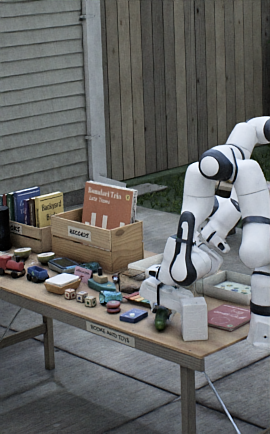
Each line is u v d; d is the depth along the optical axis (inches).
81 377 201.00
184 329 140.38
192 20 382.49
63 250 179.36
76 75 332.60
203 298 142.36
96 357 210.68
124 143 363.84
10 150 317.09
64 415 184.62
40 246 183.42
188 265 139.29
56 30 325.51
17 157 318.83
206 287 158.38
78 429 178.93
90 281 164.47
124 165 364.81
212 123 395.41
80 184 338.08
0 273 172.63
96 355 211.73
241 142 160.67
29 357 212.01
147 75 368.73
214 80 393.98
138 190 350.56
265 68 414.94
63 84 329.55
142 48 365.78
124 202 176.35
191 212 139.93
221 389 192.89
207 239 156.35
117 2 355.45
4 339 196.72
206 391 192.30
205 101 391.43
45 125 325.40
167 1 372.35
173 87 378.54
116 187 178.50
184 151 385.81
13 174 318.24
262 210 135.91
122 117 362.02
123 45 359.24
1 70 311.71
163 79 374.66
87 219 182.91
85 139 337.97
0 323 232.29
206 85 391.24
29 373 203.87
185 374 140.20
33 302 160.95
